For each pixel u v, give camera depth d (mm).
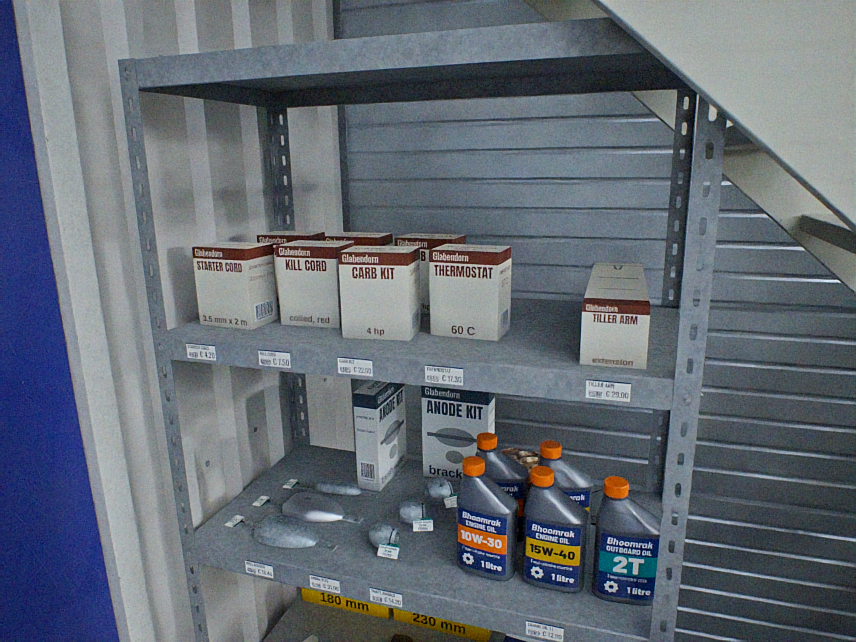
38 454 988
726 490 1845
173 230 1286
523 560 1141
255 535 1288
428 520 1314
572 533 1082
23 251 941
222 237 1392
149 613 1219
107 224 1120
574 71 1238
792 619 1875
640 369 935
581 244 1806
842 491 1739
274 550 1256
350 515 1374
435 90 1381
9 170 910
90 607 1105
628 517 1048
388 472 1518
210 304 1220
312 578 1198
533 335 1127
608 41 807
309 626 1667
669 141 1664
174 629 1360
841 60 664
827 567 1804
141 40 1124
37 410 982
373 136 1926
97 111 1081
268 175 1552
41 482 995
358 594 1172
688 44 708
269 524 1294
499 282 1076
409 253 1076
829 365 1672
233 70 988
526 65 1152
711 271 834
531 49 840
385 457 1494
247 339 1133
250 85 1367
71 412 1045
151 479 1267
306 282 1193
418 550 1250
